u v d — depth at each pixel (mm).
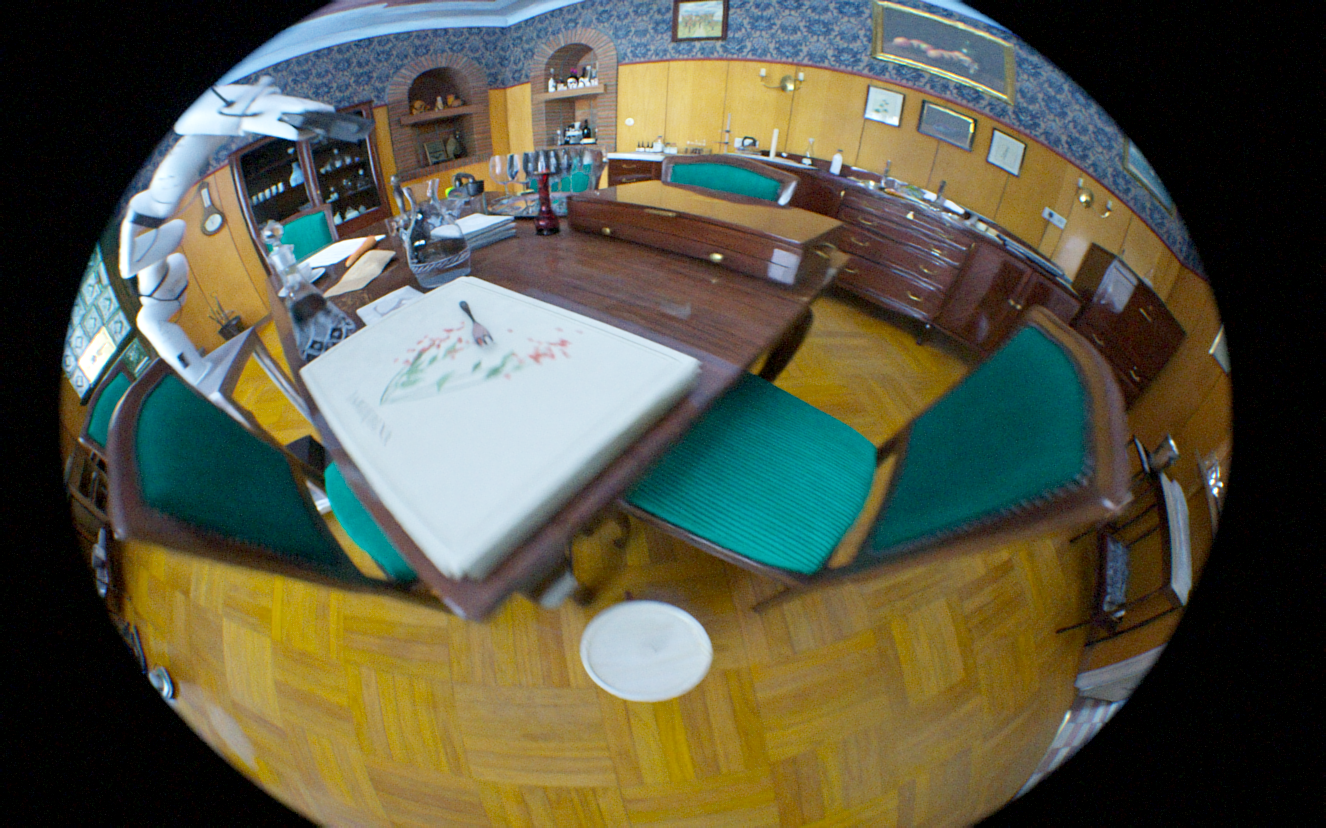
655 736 590
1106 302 737
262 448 396
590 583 909
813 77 1142
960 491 302
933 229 1257
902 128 1147
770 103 1477
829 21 626
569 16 1155
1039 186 797
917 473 437
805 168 1463
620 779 478
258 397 1352
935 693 570
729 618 843
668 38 1239
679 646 546
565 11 1092
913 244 1395
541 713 623
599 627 571
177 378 236
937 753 373
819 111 1362
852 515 554
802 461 619
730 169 853
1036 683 420
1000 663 569
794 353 942
